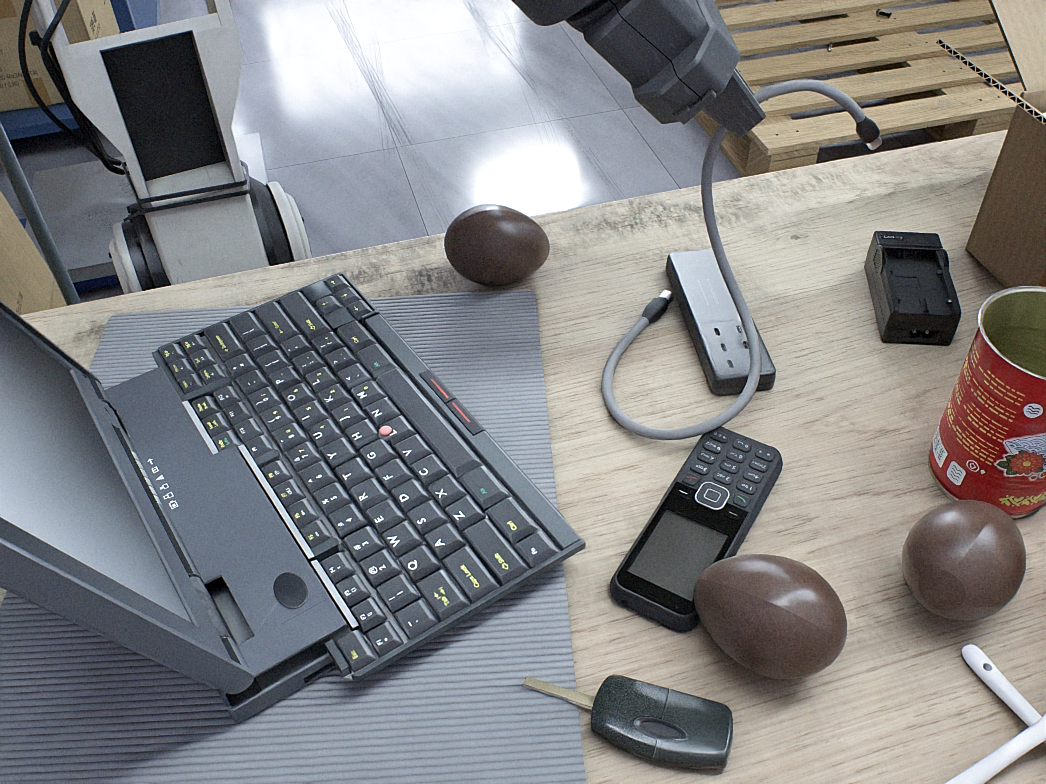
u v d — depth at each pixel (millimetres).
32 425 441
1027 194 645
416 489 537
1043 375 552
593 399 625
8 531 337
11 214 1560
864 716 466
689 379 636
